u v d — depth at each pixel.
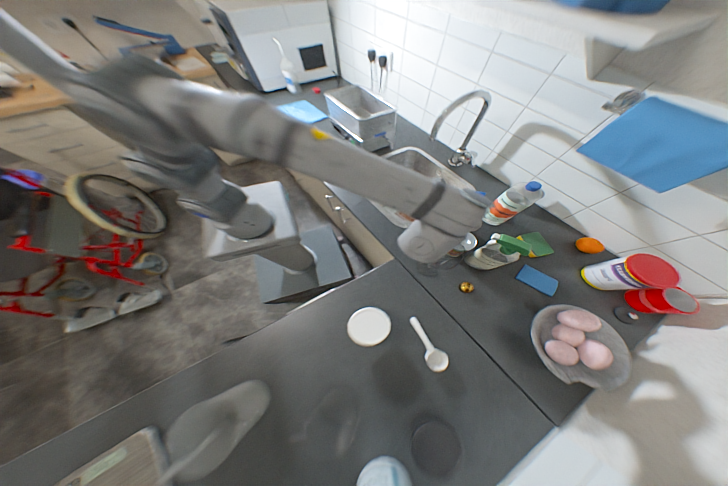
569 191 0.695
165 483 0.408
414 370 0.524
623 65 0.458
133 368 1.212
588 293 0.632
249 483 0.421
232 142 0.228
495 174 0.879
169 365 1.223
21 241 0.897
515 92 0.640
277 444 0.451
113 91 0.206
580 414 0.486
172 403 0.483
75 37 1.253
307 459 0.440
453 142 0.948
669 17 0.332
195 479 0.423
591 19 0.325
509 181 0.848
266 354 0.536
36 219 1.131
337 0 0.962
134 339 1.288
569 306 0.551
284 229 0.722
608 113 0.515
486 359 0.539
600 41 0.371
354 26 0.979
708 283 0.566
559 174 0.686
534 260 0.685
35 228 1.105
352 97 0.914
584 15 0.329
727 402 0.367
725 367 0.417
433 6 0.677
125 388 1.164
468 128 0.844
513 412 0.485
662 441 0.366
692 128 0.373
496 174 0.875
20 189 1.059
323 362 0.530
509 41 0.577
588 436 0.435
